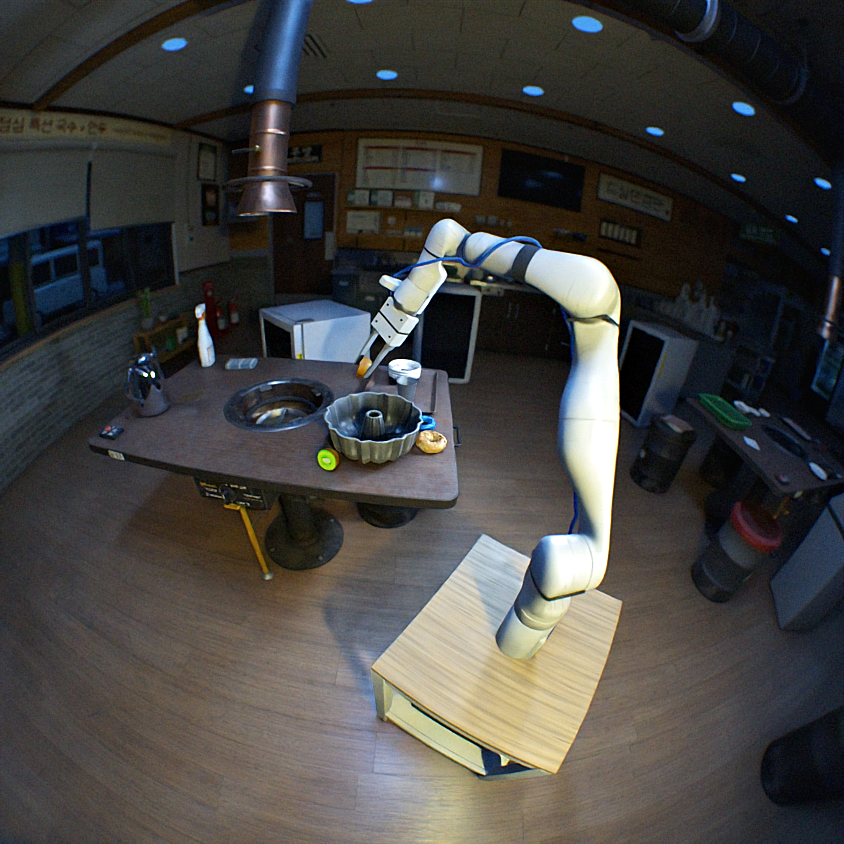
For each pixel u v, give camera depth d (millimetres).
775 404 3733
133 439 808
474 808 502
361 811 480
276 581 1212
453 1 880
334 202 3845
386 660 543
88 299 1945
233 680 807
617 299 437
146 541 1223
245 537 1383
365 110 2702
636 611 1134
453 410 2644
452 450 930
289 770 570
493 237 549
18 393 1257
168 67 1059
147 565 1114
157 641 834
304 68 1664
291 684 848
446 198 3723
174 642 859
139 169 1988
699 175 2421
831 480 791
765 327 5552
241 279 4287
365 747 691
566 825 386
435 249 622
